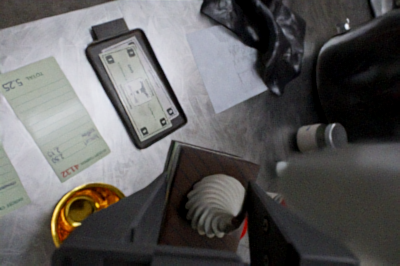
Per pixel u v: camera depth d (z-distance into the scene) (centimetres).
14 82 38.9
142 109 48.0
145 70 48.9
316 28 77.9
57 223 31.0
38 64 40.6
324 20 80.3
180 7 54.6
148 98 48.7
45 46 41.4
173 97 51.5
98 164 44.0
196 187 15.7
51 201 40.1
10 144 38.1
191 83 54.4
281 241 10.7
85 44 44.5
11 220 37.4
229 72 59.7
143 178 47.7
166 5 53.0
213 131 56.2
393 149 83.9
